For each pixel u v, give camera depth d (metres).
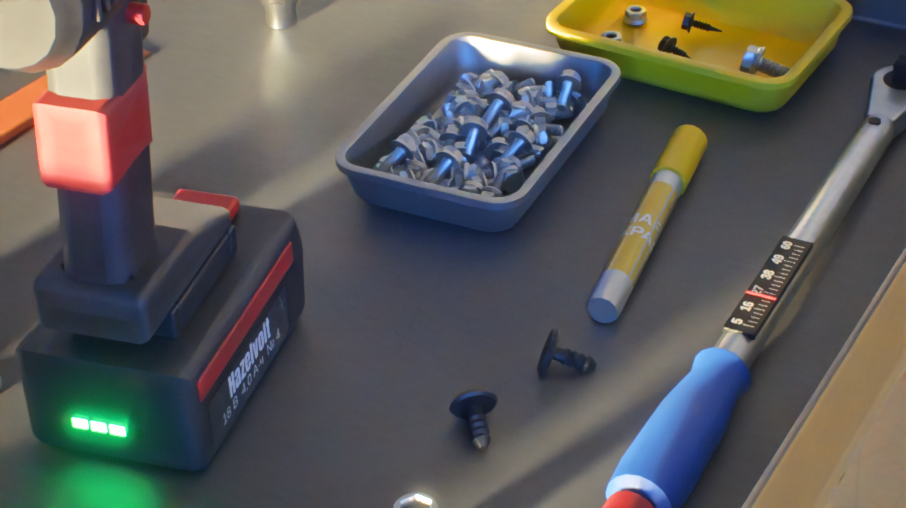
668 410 0.792
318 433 0.831
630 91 1.035
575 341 0.872
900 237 0.924
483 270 0.916
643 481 0.760
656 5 1.099
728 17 1.083
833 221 0.911
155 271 0.778
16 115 1.028
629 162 0.982
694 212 0.947
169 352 0.793
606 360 0.861
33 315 0.902
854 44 1.064
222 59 1.077
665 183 0.939
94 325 0.778
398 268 0.920
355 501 0.797
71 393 0.803
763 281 0.866
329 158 0.996
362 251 0.932
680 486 0.767
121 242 0.765
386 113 0.984
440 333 0.881
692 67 1.006
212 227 0.816
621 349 0.867
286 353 0.874
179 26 1.107
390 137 0.990
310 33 1.096
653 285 0.902
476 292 0.903
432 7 1.113
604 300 0.873
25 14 0.672
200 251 0.808
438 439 0.825
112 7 0.696
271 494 0.802
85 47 0.729
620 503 0.753
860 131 0.965
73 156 0.743
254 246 0.848
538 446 0.819
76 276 0.775
